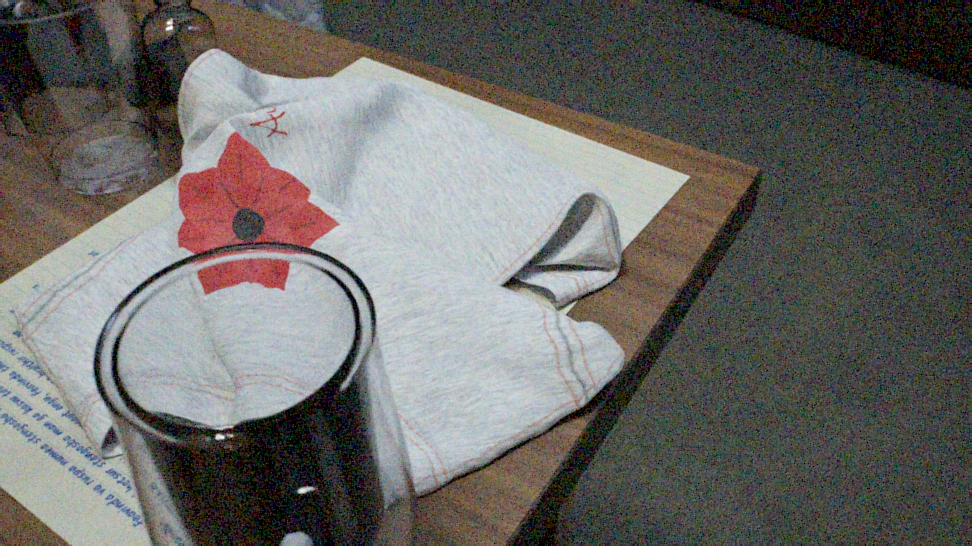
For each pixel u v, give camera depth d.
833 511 1.166
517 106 0.557
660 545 1.134
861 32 1.998
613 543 1.137
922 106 1.874
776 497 1.183
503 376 0.374
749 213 0.515
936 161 1.730
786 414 1.284
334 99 0.469
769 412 1.287
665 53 2.055
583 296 0.432
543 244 0.429
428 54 2.069
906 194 1.655
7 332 0.420
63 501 0.351
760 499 1.181
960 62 1.893
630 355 0.403
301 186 0.437
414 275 0.405
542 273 0.438
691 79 1.969
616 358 0.382
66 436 0.374
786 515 1.163
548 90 1.944
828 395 1.309
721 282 1.489
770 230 1.586
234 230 0.434
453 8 2.238
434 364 0.382
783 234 1.577
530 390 0.372
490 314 0.385
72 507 0.349
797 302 1.452
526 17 2.196
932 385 1.319
